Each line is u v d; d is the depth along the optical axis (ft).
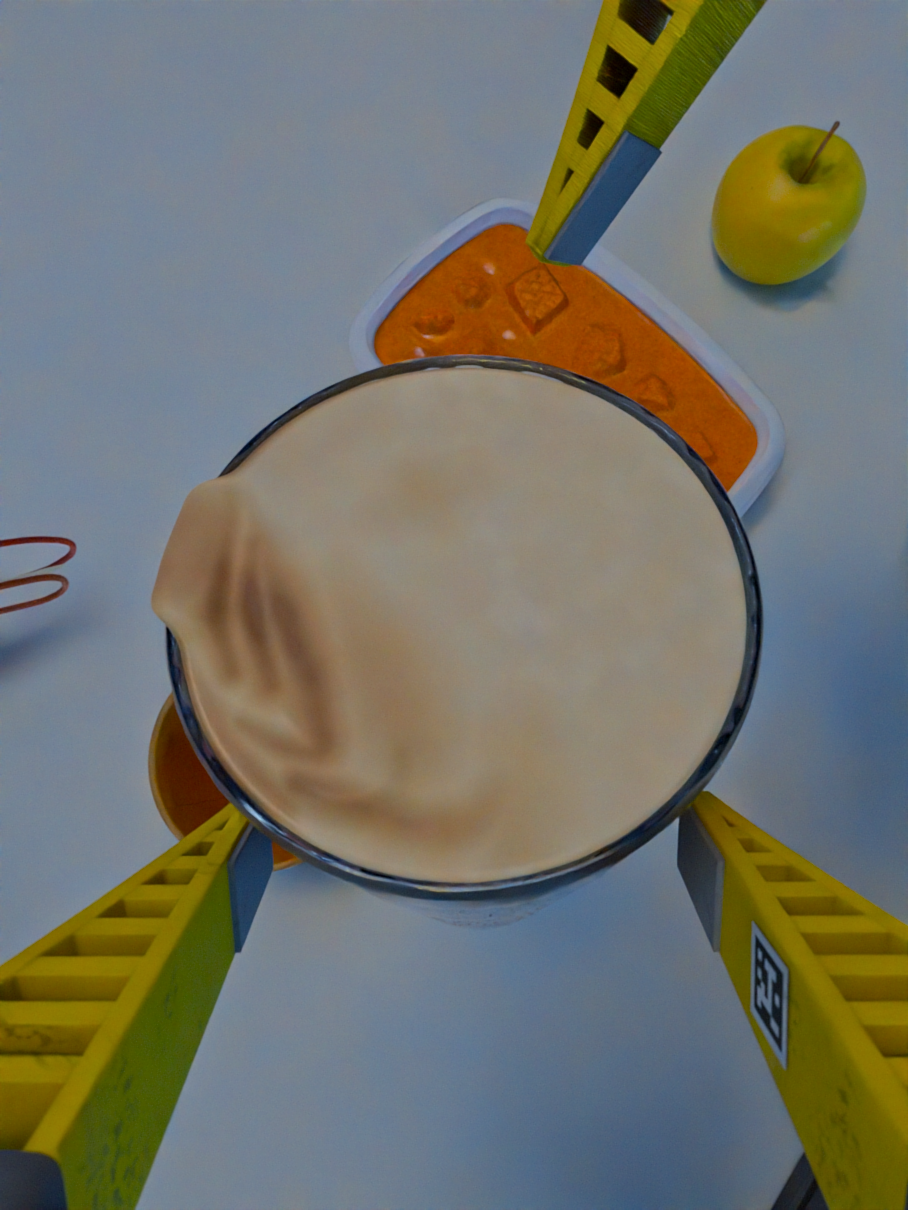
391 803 0.336
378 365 1.476
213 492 0.394
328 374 1.623
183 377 1.631
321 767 0.343
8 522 1.578
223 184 1.721
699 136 1.712
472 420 0.413
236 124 1.752
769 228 1.453
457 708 0.351
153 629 1.525
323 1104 1.349
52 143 1.755
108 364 1.642
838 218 1.441
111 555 1.558
